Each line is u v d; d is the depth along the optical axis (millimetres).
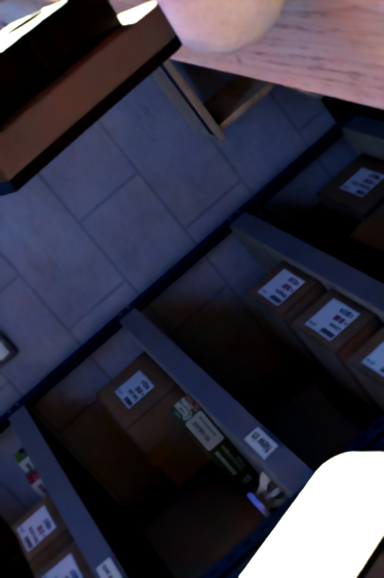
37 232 3091
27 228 3080
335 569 177
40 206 3077
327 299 2617
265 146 3238
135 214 3166
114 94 151
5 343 3121
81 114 147
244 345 3362
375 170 3098
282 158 3262
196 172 3192
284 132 3246
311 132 3271
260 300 2807
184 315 3281
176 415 2729
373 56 377
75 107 147
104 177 3114
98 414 3270
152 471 3366
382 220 2889
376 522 181
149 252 3204
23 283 3112
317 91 453
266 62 481
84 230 3131
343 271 2608
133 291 3216
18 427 3018
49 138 144
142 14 157
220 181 3220
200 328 3306
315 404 3264
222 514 3136
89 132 3071
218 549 3028
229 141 3201
